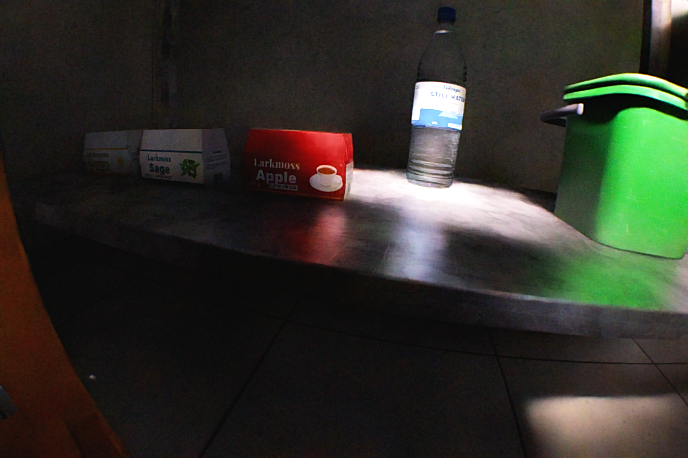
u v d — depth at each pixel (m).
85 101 0.555
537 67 0.547
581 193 0.307
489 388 0.313
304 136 0.331
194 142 0.348
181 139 0.353
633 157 0.222
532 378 0.321
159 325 0.378
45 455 0.078
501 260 0.217
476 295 0.174
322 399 0.299
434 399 0.301
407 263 0.204
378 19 0.600
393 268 0.195
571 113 0.300
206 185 0.367
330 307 0.472
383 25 0.603
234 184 0.399
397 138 0.690
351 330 0.420
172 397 0.270
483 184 0.580
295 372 0.334
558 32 0.502
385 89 0.656
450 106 0.417
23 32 0.348
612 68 0.488
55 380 0.099
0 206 0.073
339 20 0.620
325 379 0.328
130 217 0.247
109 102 0.628
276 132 0.336
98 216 0.242
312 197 0.349
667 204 0.220
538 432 0.243
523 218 0.348
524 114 0.593
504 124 0.614
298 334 0.403
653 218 0.231
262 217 0.274
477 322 0.180
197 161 0.353
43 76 0.428
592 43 0.484
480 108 0.617
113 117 0.654
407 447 0.243
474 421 0.268
